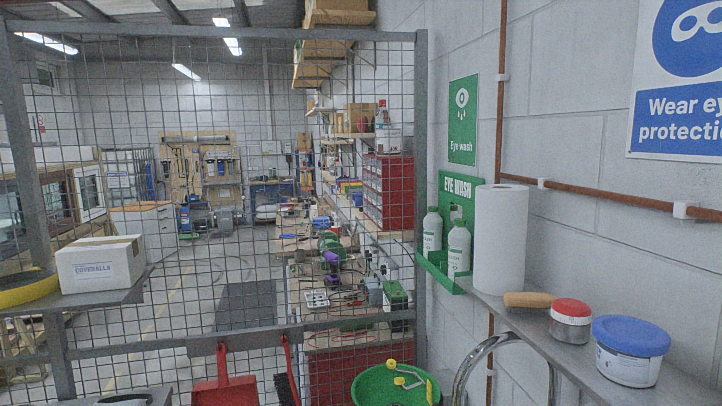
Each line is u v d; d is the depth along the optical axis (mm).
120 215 5378
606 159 690
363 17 2030
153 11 5664
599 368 574
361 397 1367
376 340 1630
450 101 1292
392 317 1519
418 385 1288
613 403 511
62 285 1053
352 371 1632
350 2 2069
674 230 577
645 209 622
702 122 527
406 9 1673
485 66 1071
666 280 594
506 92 980
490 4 1028
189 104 7271
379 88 2192
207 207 7656
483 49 1076
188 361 3130
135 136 7175
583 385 555
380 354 1645
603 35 681
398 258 2022
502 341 726
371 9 2262
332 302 2004
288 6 6179
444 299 1453
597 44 695
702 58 522
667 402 511
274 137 7690
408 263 1859
